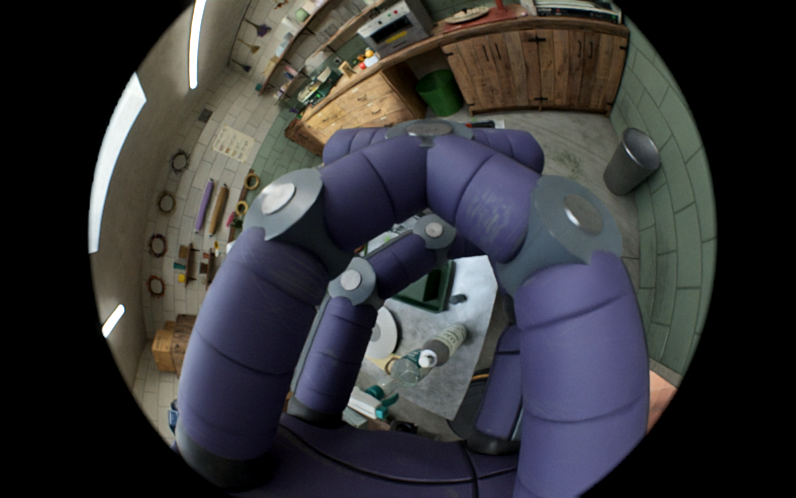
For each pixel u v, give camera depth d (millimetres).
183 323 995
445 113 1634
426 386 383
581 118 869
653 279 357
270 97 1891
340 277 68
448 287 429
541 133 1094
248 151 1873
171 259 1061
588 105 735
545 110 1079
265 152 2111
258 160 2045
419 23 698
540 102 996
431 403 359
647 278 415
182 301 1151
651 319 294
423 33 779
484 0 533
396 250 72
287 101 2119
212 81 997
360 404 202
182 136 952
